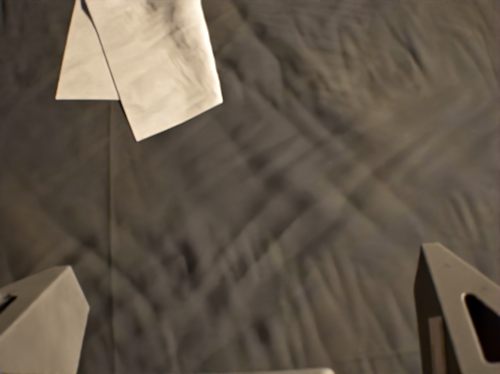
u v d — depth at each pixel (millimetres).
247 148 556
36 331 105
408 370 478
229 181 545
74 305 128
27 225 537
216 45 598
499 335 105
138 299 509
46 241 531
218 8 615
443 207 528
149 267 519
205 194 541
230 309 503
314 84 578
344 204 533
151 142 562
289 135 559
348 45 593
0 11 629
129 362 489
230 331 496
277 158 551
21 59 604
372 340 489
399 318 494
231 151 556
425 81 576
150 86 582
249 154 554
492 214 524
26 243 530
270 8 613
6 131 573
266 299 505
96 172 553
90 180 551
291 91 576
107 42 603
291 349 489
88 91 584
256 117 567
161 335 497
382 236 521
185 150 558
